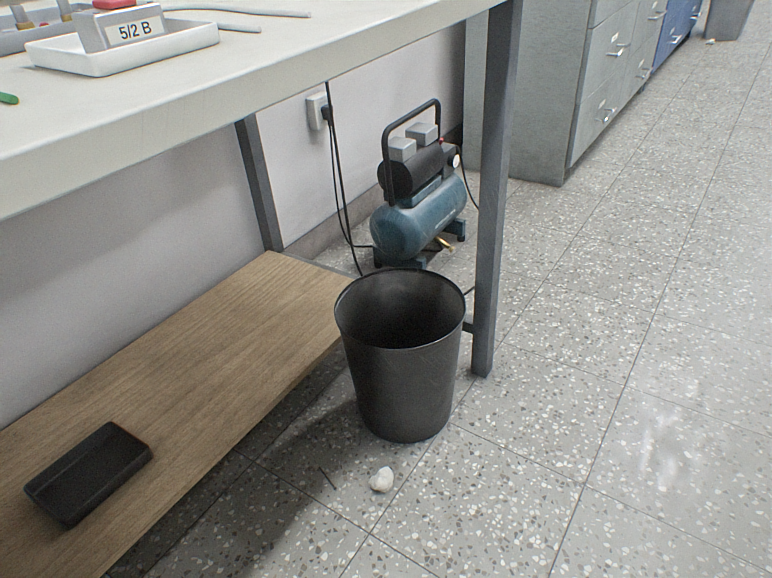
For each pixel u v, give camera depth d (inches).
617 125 98.31
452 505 40.25
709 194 75.55
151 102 13.28
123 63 15.73
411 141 56.22
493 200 39.30
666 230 68.87
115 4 16.36
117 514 34.23
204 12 23.46
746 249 64.36
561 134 75.99
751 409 45.72
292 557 37.93
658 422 45.16
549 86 73.45
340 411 48.21
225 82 14.81
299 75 17.07
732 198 74.22
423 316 47.14
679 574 35.56
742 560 36.08
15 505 35.34
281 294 51.97
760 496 39.55
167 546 39.25
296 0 24.66
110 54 15.36
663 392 47.69
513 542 37.77
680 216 71.38
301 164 62.24
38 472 37.25
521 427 45.55
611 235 68.80
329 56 17.98
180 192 49.56
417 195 59.16
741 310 55.75
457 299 42.56
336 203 67.22
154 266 49.53
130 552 39.12
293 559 37.81
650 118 99.84
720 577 35.31
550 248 67.32
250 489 42.48
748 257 63.04
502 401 47.94
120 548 32.52
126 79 15.13
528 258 65.86
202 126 14.59
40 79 15.59
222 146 52.04
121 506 34.66
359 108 68.39
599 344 53.00
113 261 46.00
